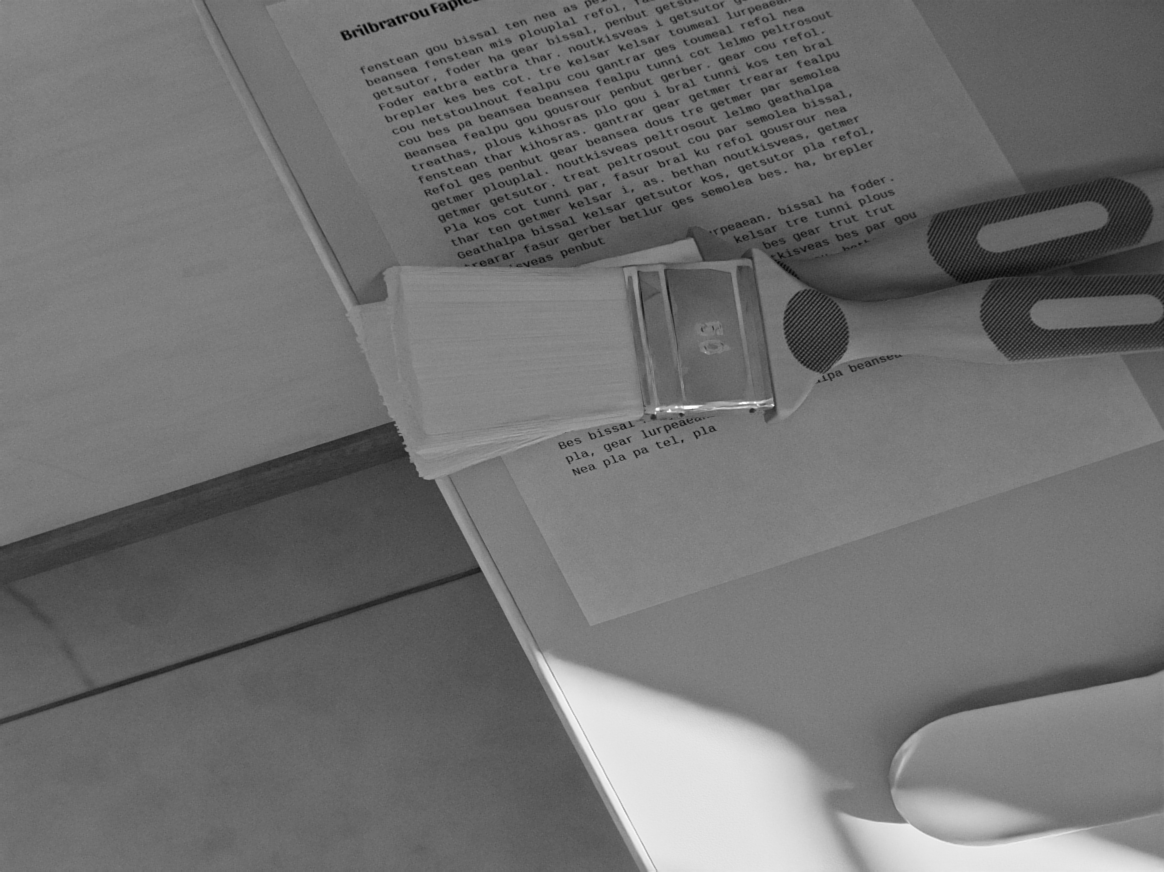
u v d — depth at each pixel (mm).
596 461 862
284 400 1563
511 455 862
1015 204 867
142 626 1754
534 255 875
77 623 1754
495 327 825
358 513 1770
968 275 862
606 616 852
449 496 860
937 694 848
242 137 1092
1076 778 834
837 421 865
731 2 894
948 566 856
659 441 863
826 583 855
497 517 858
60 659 1749
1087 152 885
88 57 952
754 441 863
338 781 1735
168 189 1125
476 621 1757
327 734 1741
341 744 1739
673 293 833
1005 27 893
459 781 1735
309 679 1748
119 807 1729
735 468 862
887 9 894
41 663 1748
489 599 1760
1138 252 878
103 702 1743
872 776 842
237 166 1126
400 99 886
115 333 1311
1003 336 846
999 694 848
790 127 885
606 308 831
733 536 857
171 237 1191
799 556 856
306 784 1734
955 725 839
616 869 1725
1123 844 839
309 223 877
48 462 1522
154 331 1331
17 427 1424
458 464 848
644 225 878
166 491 1698
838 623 852
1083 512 860
